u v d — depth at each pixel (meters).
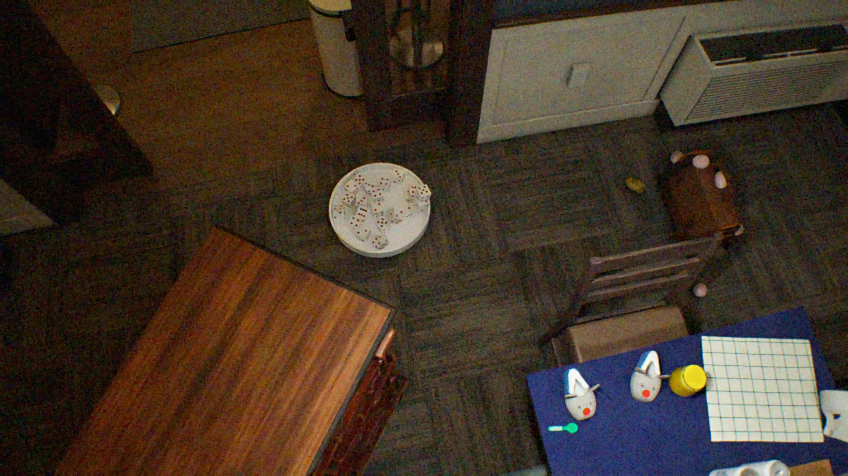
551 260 2.499
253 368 1.248
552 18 2.040
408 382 2.280
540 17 2.037
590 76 2.453
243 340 1.274
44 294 2.430
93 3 3.194
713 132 2.789
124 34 3.079
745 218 2.585
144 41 3.043
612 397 1.522
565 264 2.491
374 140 2.762
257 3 3.155
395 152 2.733
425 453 2.165
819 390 1.518
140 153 2.547
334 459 1.473
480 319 2.389
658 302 1.975
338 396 1.223
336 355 1.261
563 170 2.691
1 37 1.769
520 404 2.241
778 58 2.271
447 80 2.449
